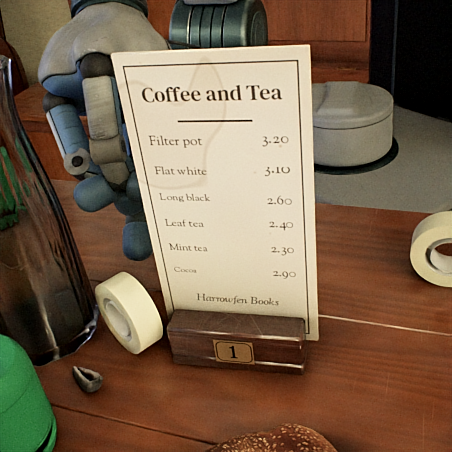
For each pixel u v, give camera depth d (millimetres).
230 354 392
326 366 394
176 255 385
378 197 748
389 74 961
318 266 482
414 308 430
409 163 809
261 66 301
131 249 460
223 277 387
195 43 778
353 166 814
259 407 373
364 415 359
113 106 404
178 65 311
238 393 384
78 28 430
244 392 384
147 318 397
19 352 330
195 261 384
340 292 453
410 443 340
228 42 762
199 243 375
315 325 393
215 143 332
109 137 405
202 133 330
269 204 347
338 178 797
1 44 1846
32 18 2068
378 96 820
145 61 314
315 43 1686
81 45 403
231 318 393
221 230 366
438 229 420
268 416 367
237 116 320
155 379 402
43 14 2040
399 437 344
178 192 357
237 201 351
